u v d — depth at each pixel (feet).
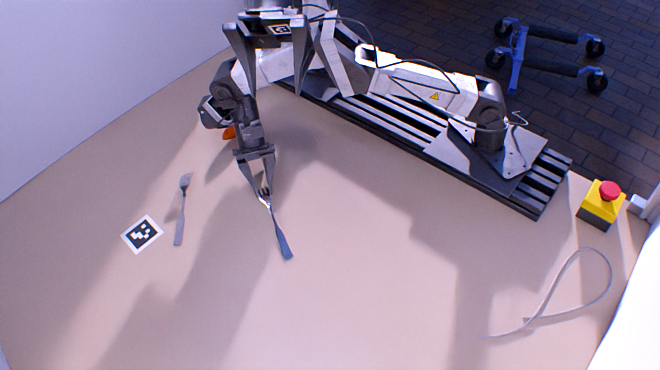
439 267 2.470
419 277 2.442
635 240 2.423
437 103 2.556
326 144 3.222
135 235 2.830
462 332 2.202
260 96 3.692
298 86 1.995
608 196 2.362
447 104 2.545
